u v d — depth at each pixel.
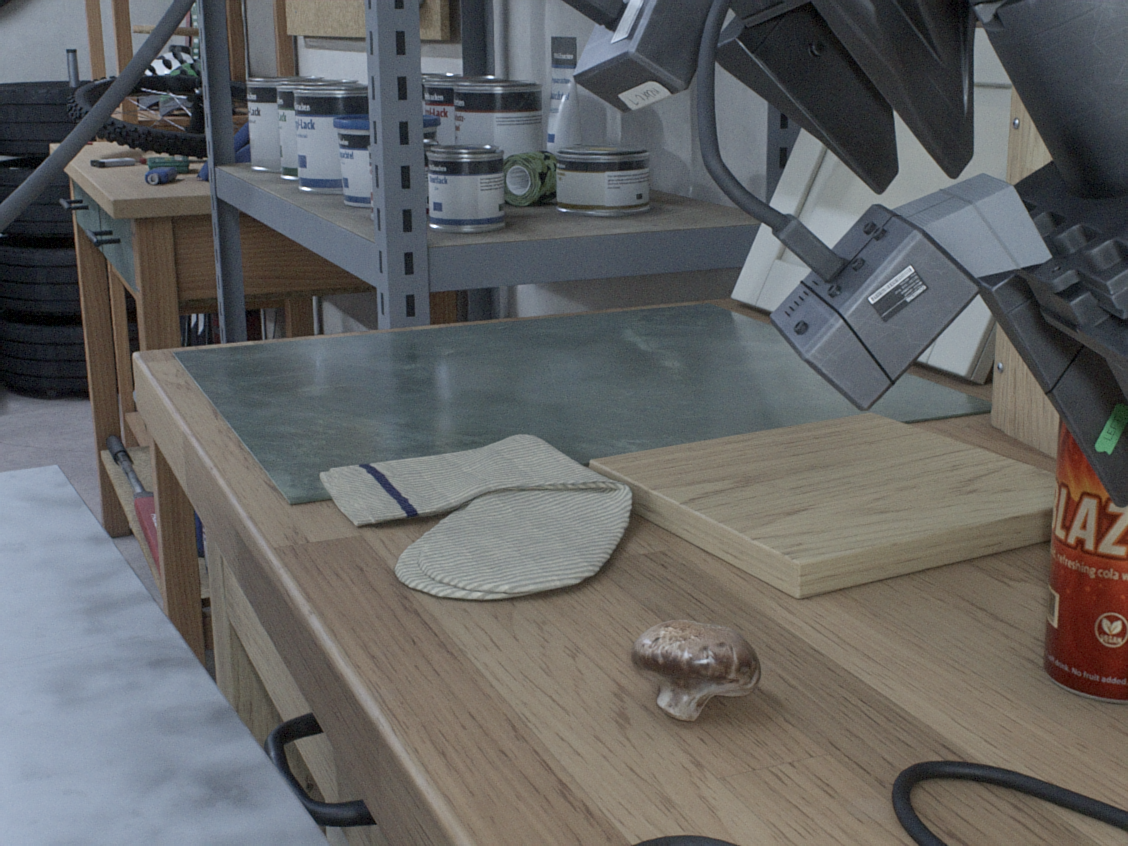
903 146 1.216
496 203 1.430
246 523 0.792
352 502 0.804
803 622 0.652
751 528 0.718
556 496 0.792
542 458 0.843
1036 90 0.360
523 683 0.595
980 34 1.164
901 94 0.485
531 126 1.799
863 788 0.512
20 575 0.672
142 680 0.564
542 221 1.496
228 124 2.125
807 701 0.577
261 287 2.380
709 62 0.392
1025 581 0.697
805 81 0.529
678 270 1.447
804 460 0.826
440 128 1.930
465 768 0.528
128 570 0.677
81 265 3.258
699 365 1.122
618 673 0.604
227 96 2.116
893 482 0.786
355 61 3.000
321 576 0.712
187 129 2.993
